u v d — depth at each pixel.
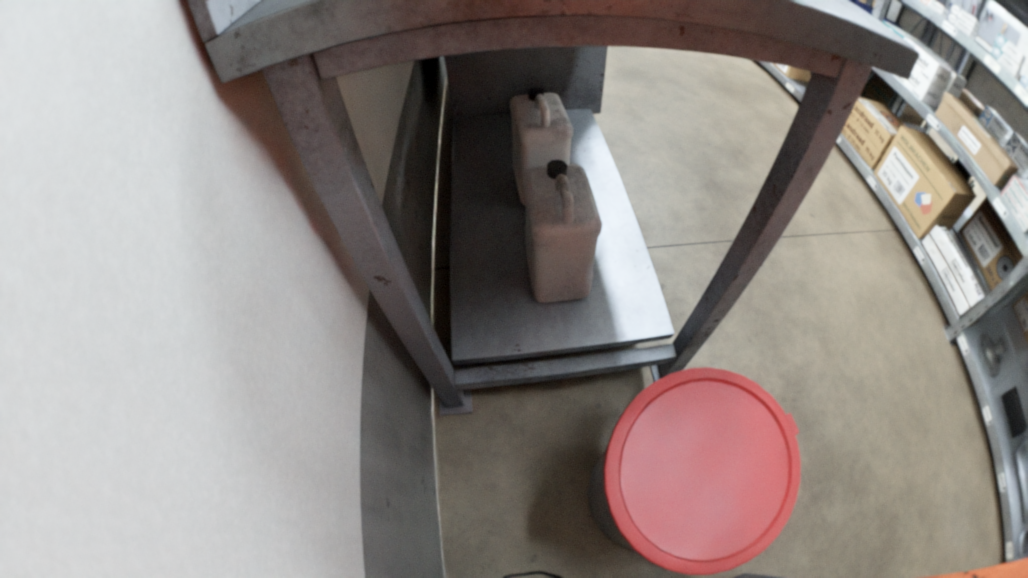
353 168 0.350
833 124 0.338
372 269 0.468
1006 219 0.638
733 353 1.010
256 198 0.291
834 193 1.390
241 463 0.223
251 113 0.273
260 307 0.291
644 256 0.974
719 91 1.801
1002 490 0.538
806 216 1.304
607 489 0.506
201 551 0.149
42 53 0.051
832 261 1.184
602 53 1.158
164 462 0.146
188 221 0.200
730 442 0.537
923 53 0.843
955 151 0.833
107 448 0.105
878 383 0.920
